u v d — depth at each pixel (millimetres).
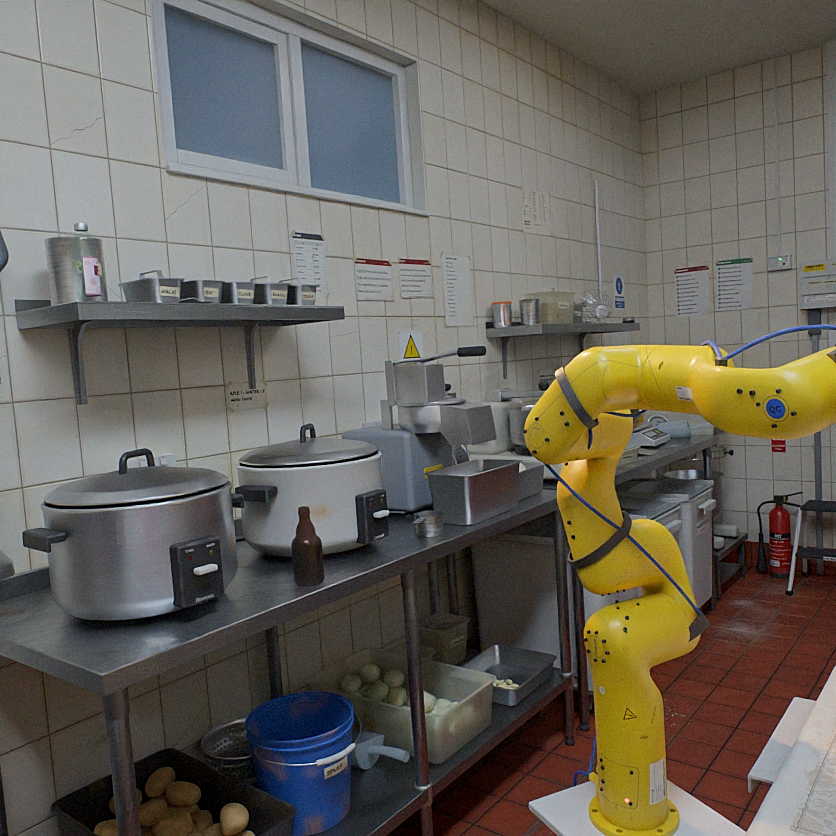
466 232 3305
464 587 3291
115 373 2023
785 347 4455
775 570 4437
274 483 1897
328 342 2645
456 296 3242
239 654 2343
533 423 1060
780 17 3778
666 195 4777
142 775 1982
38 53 1864
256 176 2489
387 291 2887
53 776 1893
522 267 3677
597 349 976
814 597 4078
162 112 2216
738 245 4553
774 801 902
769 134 4388
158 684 2124
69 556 1499
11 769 1813
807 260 4338
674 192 4745
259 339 2405
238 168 2432
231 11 2404
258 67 2521
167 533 1508
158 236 2124
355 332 2752
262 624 1567
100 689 1301
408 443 2368
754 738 2689
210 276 2260
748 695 3014
